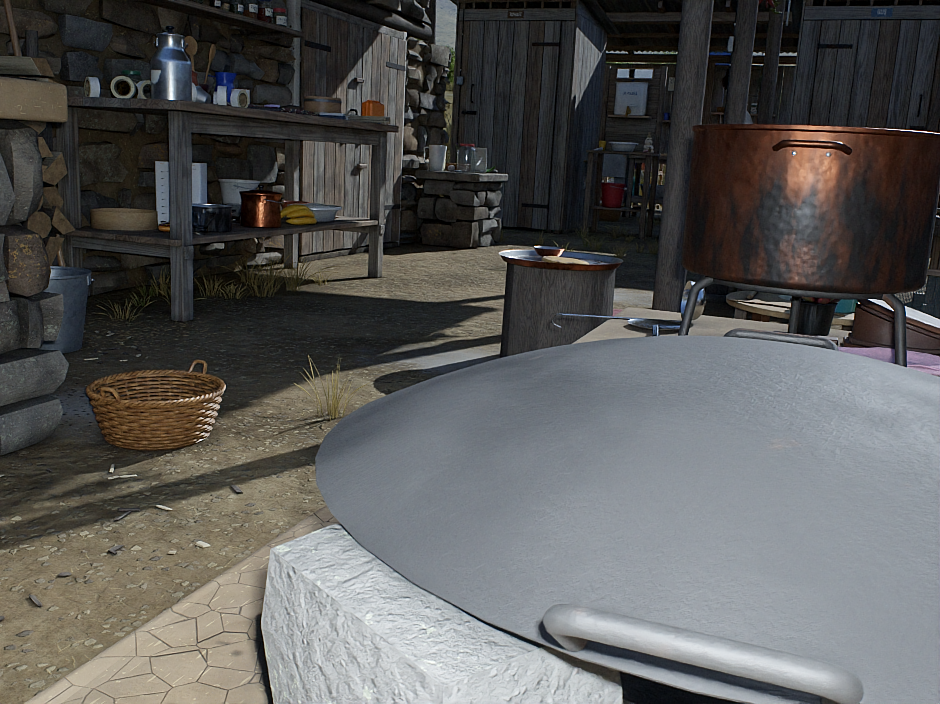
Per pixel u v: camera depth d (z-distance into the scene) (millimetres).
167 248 3431
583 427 448
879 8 7387
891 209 1104
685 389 473
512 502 404
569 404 475
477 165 6914
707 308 4499
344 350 3113
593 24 8840
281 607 414
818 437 422
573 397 482
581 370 523
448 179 6697
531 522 390
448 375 615
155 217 3732
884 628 325
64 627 1264
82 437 2067
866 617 329
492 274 5372
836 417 440
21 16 3408
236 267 4950
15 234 1893
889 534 363
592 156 8608
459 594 365
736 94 4552
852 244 1106
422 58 6821
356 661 366
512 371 555
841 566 349
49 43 3601
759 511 375
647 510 382
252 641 583
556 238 8150
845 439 421
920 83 7356
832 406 452
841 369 511
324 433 2191
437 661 342
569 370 527
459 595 364
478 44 8639
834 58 7552
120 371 2672
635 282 5357
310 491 1815
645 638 278
